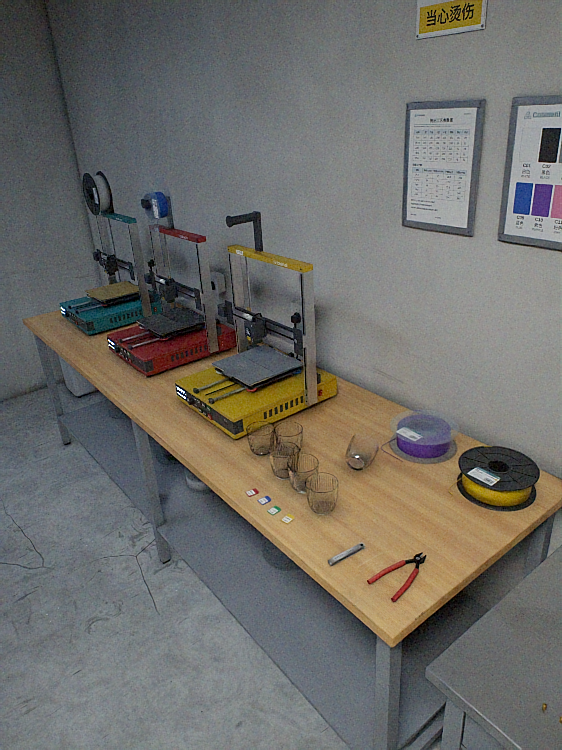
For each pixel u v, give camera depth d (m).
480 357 1.628
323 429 1.812
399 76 1.553
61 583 2.322
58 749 1.713
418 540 1.337
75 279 3.916
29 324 2.904
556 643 1.069
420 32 1.459
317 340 2.220
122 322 2.766
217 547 2.176
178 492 2.503
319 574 1.259
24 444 3.332
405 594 1.195
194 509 2.390
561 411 1.477
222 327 2.460
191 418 1.926
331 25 1.685
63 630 2.109
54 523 2.668
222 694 1.843
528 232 1.388
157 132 2.720
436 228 1.598
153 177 2.897
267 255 1.837
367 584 1.225
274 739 1.703
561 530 1.591
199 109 2.375
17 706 1.847
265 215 2.237
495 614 1.136
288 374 1.926
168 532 2.270
